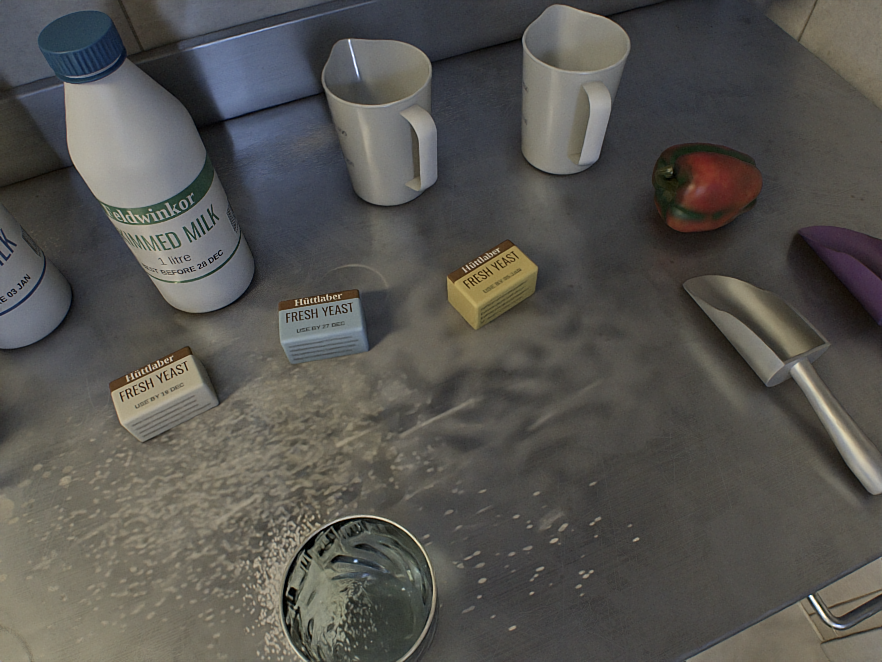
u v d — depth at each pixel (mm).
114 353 514
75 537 432
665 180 528
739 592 399
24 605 408
